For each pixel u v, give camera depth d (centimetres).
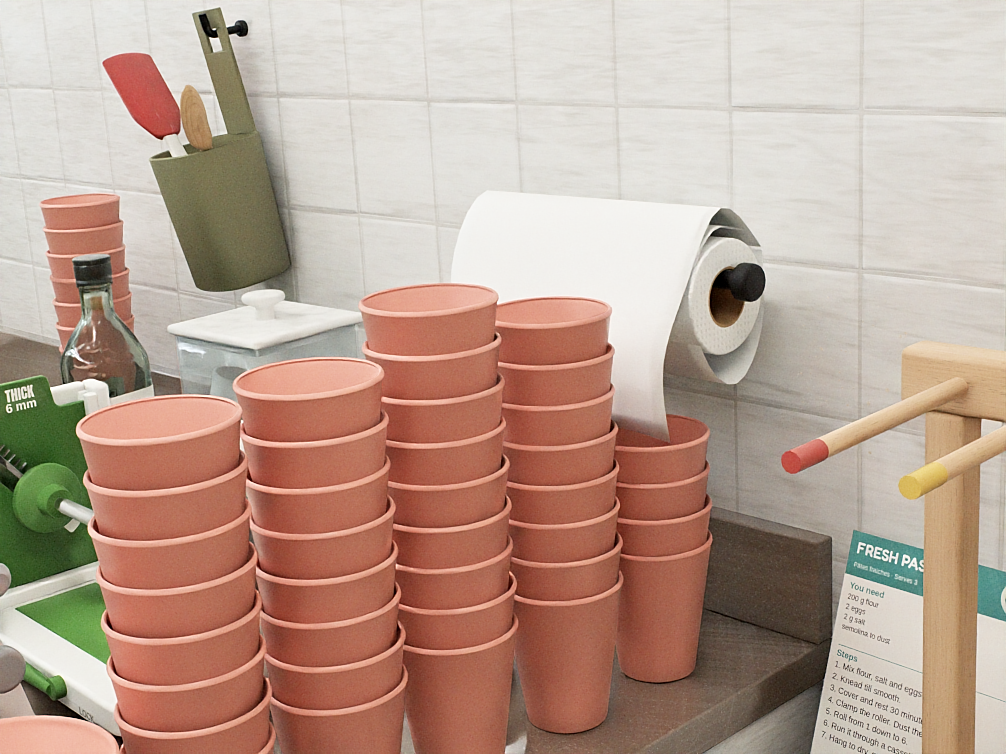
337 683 84.9
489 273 114.2
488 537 91.2
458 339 87.5
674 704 105.1
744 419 115.4
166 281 169.6
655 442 110.0
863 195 103.8
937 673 82.6
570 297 100.6
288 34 144.5
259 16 147.1
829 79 103.8
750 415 114.9
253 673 80.1
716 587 118.5
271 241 147.7
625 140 117.8
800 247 108.4
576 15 118.5
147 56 153.9
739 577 116.6
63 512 115.7
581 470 96.3
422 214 136.5
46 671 108.9
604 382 96.3
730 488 117.9
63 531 122.6
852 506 110.1
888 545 105.9
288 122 147.5
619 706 105.2
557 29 120.2
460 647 92.2
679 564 104.7
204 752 78.8
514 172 127.1
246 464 78.6
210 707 78.5
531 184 126.0
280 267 148.8
